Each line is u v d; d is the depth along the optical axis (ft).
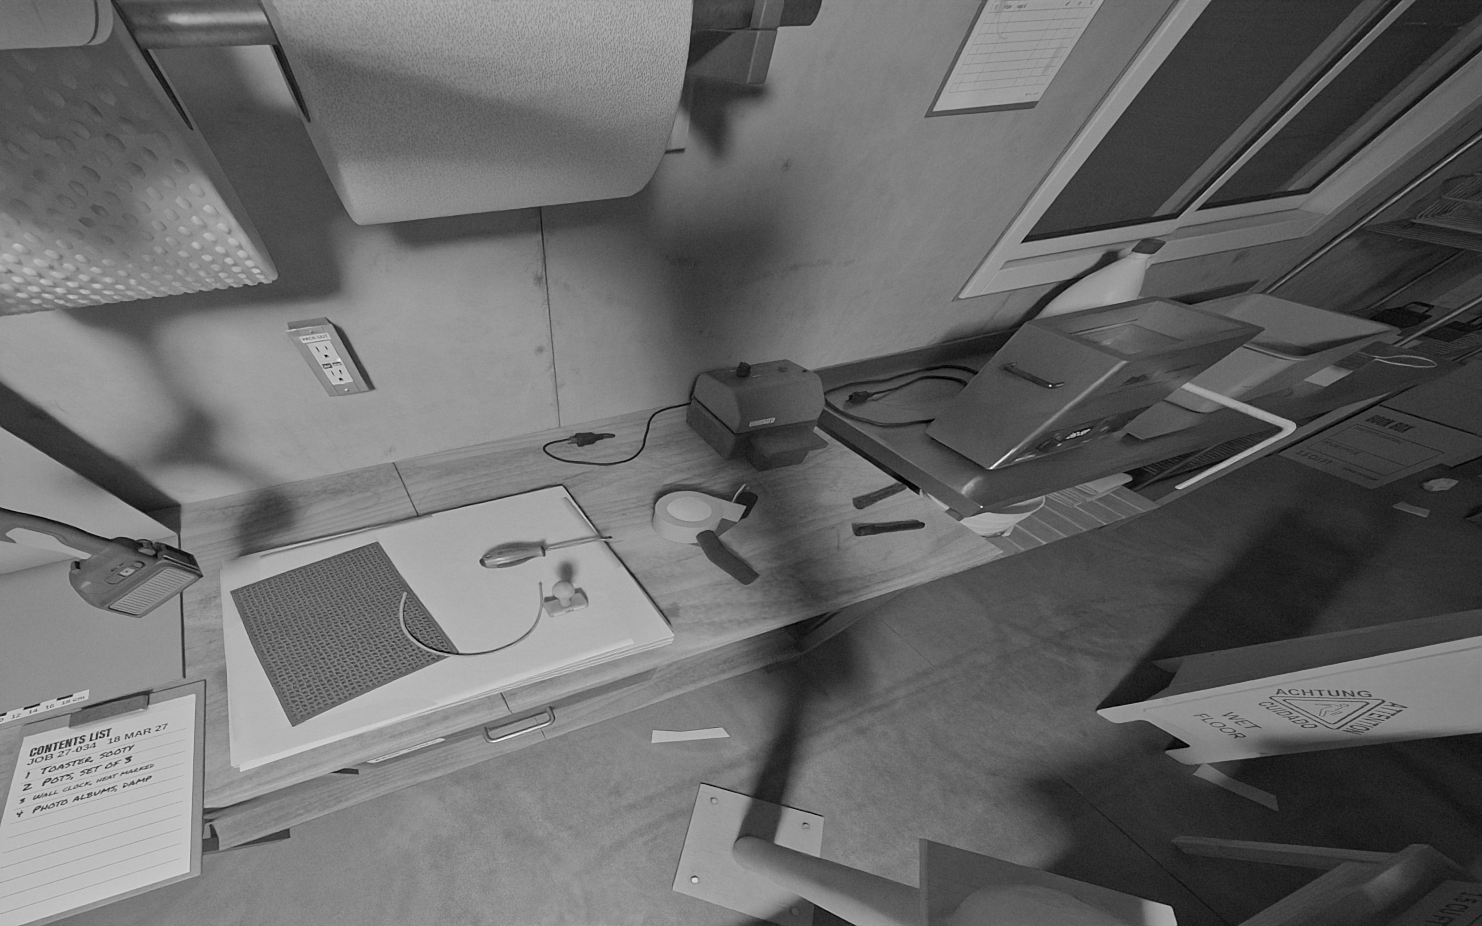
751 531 2.431
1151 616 5.253
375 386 2.370
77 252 1.039
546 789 4.183
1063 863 3.781
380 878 3.774
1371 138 3.343
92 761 1.715
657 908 3.627
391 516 2.535
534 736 3.670
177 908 3.665
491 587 2.101
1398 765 4.222
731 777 4.228
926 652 5.002
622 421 3.076
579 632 1.945
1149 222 3.242
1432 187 3.897
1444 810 3.989
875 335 3.269
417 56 0.956
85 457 2.208
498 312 2.234
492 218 1.879
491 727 2.199
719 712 4.612
